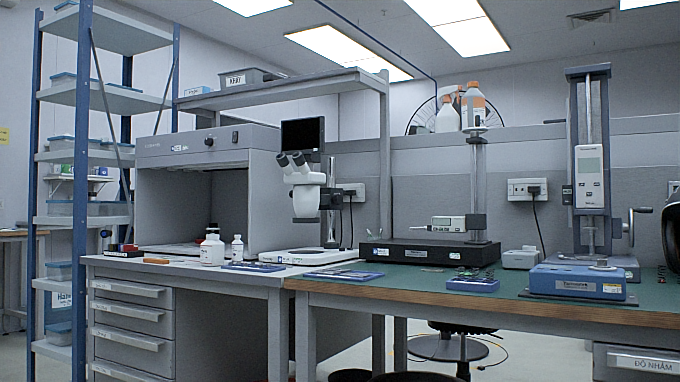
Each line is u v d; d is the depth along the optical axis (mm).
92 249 4063
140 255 1667
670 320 770
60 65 3846
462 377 2057
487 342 3275
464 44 5442
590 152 1212
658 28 4946
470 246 1356
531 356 2953
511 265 1321
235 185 2124
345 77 1624
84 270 1714
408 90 7125
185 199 2067
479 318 957
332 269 1267
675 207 1151
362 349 3132
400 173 1796
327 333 2138
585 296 866
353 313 2349
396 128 7209
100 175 3939
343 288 1103
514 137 1582
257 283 1238
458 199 1646
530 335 3441
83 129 1722
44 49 3734
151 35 2017
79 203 1704
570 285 879
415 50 5764
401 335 1695
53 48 3797
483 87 6536
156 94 4675
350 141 1915
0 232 2914
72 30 1944
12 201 3512
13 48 3531
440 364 2822
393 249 1463
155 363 1478
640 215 1359
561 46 5570
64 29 1931
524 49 5695
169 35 2074
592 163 1208
